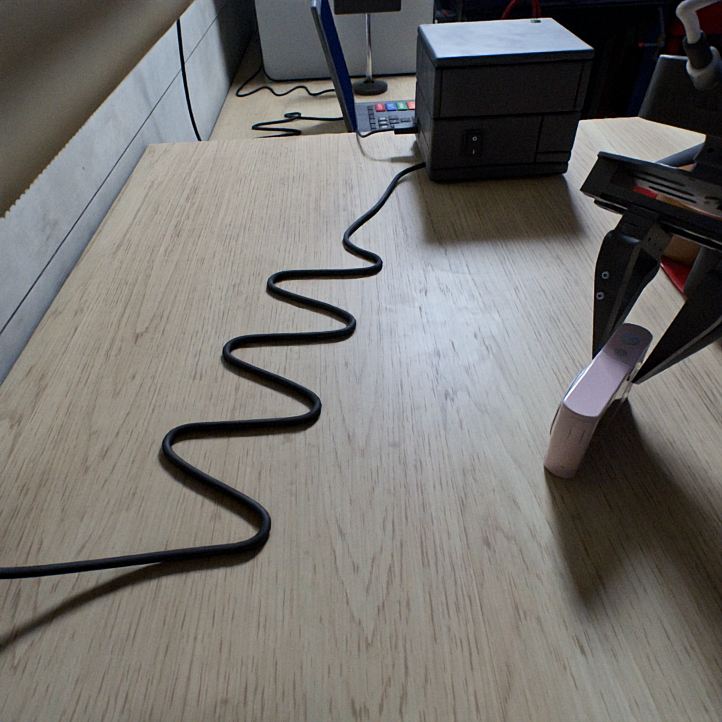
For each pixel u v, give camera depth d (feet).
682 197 1.105
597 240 1.652
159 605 0.887
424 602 0.875
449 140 1.852
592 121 2.359
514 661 0.806
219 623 0.862
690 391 1.187
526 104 1.783
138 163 2.207
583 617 0.849
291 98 3.947
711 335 1.020
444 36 1.859
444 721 0.754
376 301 1.467
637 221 1.042
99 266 1.648
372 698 0.778
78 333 1.414
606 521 0.967
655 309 1.399
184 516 1.006
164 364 1.314
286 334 1.352
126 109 2.165
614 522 0.965
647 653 0.808
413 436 1.124
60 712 0.779
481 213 1.800
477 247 1.648
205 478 1.045
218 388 1.247
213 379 1.269
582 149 2.147
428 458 1.082
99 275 1.611
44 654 0.838
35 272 1.474
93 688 0.801
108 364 1.321
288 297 1.482
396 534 0.964
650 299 1.430
